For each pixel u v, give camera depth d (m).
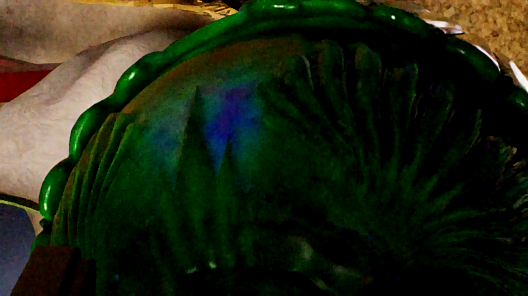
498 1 0.504
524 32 0.502
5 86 1.177
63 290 0.106
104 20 1.501
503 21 0.505
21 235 1.521
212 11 0.691
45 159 0.998
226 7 0.700
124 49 1.074
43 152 1.001
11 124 1.036
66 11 1.518
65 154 1.000
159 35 1.126
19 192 0.970
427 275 0.115
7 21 1.550
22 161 1.002
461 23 0.511
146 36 1.104
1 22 1.554
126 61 1.065
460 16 0.511
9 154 1.011
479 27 0.509
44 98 1.060
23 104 1.055
